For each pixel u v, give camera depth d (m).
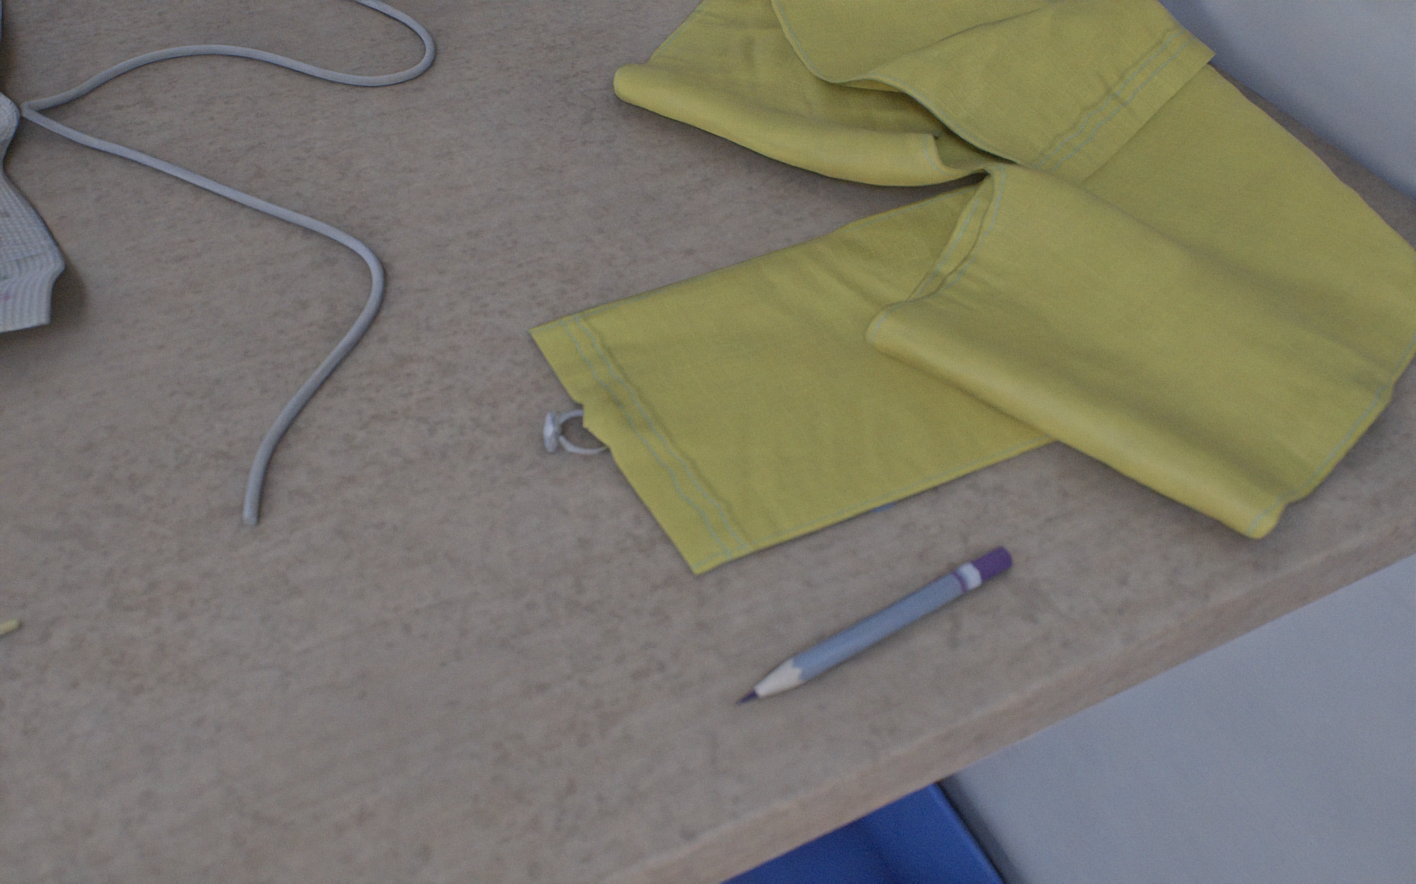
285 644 0.357
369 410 0.420
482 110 0.542
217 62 0.566
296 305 0.455
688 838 0.319
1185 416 0.409
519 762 0.333
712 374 0.429
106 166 0.512
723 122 0.513
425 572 0.375
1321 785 0.670
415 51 0.574
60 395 0.423
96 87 0.552
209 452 0.406
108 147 0.515
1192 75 0.536
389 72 0.562
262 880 0.311
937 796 1.066
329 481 0.399
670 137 0.529
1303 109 0.541
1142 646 0.362
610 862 0.314
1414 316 0.447
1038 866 1.001
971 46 0.515
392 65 0.566
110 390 0.425
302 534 0.384
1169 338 0.428
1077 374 0.413
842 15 0.583
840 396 0.422
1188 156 0.512
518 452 0.408
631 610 0.366
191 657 0.354
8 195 0.490
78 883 0.310
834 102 0.540
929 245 0.478
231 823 0.321
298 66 0.559
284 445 0.409
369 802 0.325
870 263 0.470
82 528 0.385
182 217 0.490
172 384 0.427
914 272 0.467
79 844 0.316
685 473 0.399
